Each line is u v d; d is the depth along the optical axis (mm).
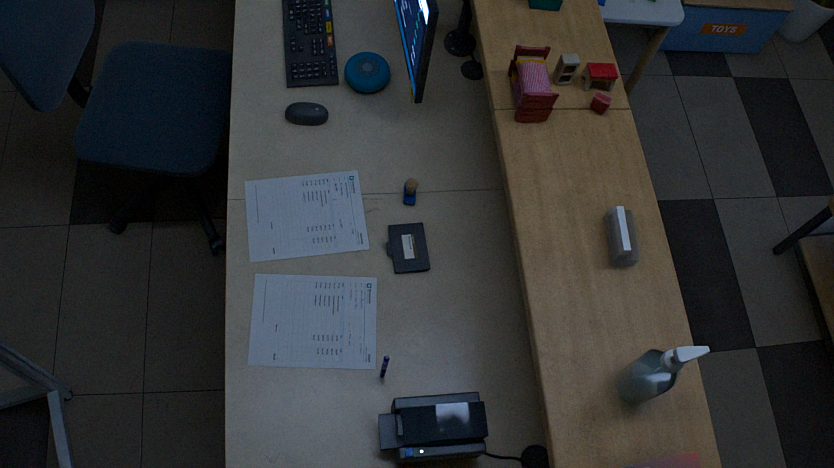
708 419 1134
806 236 2423
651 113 2775
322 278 1547
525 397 1470
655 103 2801
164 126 1971
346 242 1590
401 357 1486
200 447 2059
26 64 1627
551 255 1244
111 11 2767
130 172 2446
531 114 1344
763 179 2687
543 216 1277
